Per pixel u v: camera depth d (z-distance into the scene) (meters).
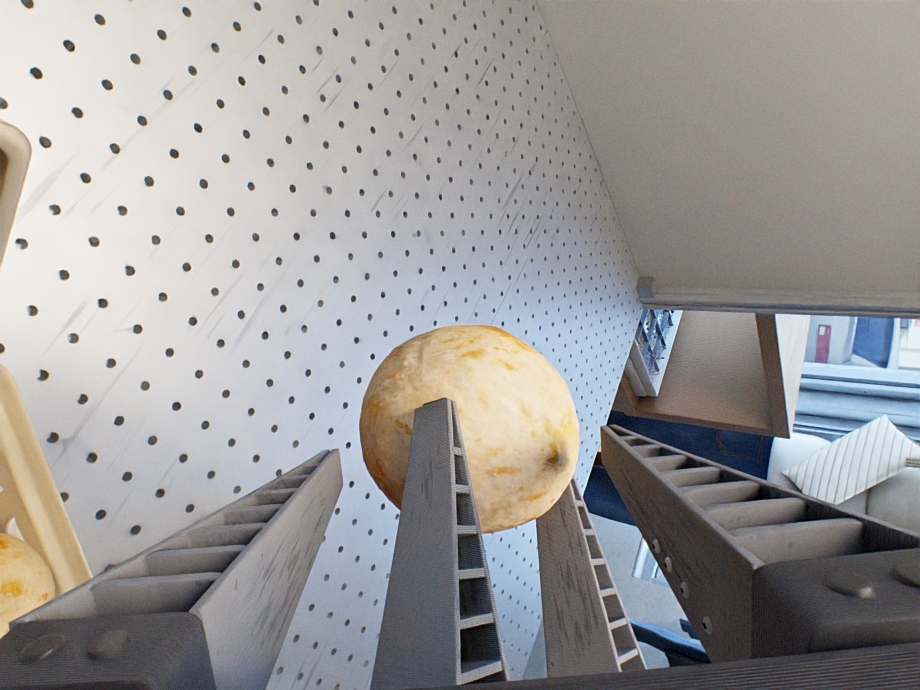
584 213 0.833
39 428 0.309
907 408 1.870
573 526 0.185
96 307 0.328
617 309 0.957
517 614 0.752
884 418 1.437
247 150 0.398
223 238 0.389
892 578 0.065
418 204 0.544
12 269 0.294
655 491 0.107
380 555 0.534
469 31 0.589
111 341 0.336
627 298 0.990
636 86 0.729
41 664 0.063
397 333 0.533
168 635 0.067
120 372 0.341
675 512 0.097
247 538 0.100
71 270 0.317
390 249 0.518
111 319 0.335
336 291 0.471
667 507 0.101
